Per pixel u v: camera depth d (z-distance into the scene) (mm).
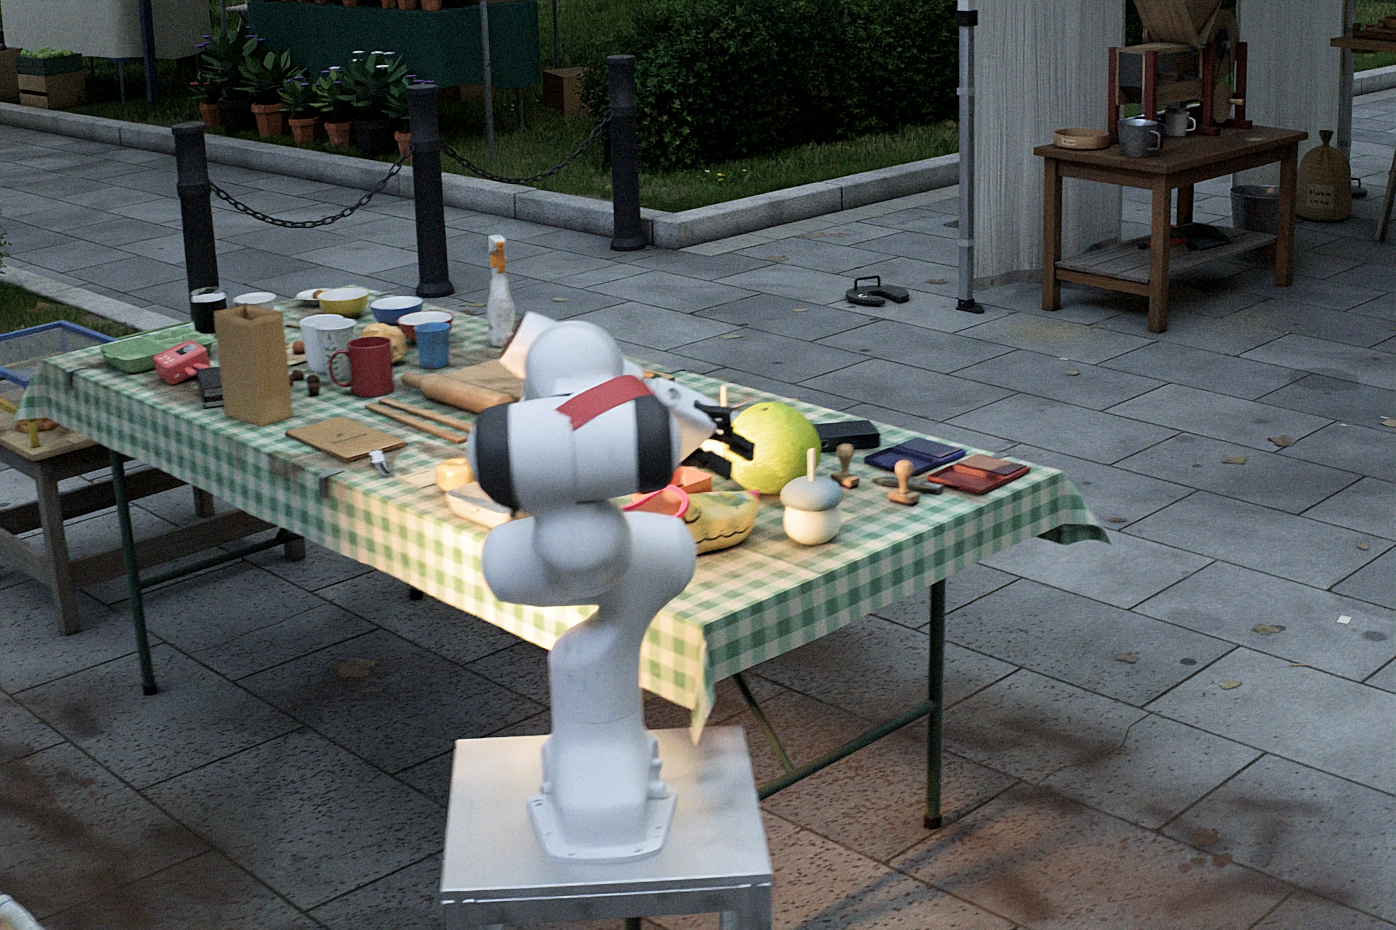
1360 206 8465
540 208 8435
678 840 2260
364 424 3329
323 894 3163
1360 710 3683
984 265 6858
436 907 3122
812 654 4052
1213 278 7170
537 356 1974
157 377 3666
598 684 2243
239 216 8931
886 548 2700
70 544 4793
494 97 11622
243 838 3347
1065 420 5539
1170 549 4548
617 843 2226
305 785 3539
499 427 1905
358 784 3542
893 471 3010
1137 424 5484
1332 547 4519
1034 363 6116
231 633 4231
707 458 2523
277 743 3708
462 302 7126
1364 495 4855
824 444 3108
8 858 3273
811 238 7998
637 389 1946
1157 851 3213
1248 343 6283
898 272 7370
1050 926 3008
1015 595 4317
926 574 2776
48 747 3697
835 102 9470
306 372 3661
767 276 7361
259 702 3887
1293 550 4511
